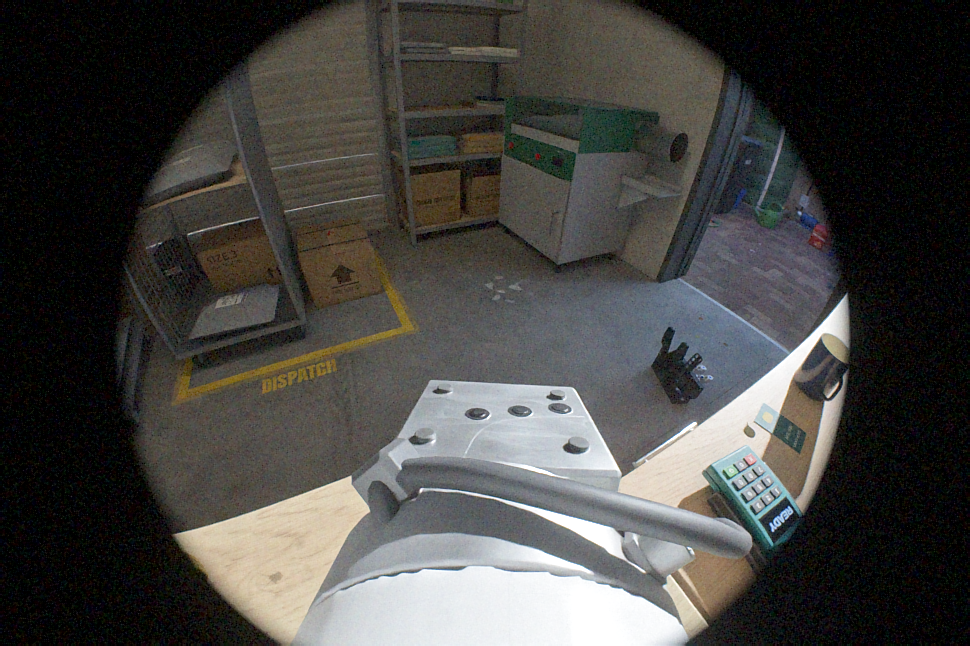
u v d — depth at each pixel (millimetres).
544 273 2212
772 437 421
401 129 1935
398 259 2310
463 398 118
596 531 51
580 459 84
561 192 1860
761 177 3302
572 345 1667
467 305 1908
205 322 1354
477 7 1774
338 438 1227
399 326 1746
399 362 1544
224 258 1521
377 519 55
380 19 1752
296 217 2262
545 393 125
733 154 1672
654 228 2080
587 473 79
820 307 2059
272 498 1032
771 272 2407
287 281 1385
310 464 1139
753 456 358
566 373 1518
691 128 1629
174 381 1390
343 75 1870
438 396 119
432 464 57
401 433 93
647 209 2082
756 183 3378
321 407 1333
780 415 449
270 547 204
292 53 1651
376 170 2335
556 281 2138
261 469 1108
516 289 2052
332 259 1706
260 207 1157
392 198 2503
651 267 2197
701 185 1719
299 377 1451
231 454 1141
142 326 1462
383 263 2262
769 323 1873
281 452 1167
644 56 1690
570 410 111
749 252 2671
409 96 2169
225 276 1573
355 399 1372
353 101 1994
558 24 2147
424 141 2061
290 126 1906
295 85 1776
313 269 1689
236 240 1525
